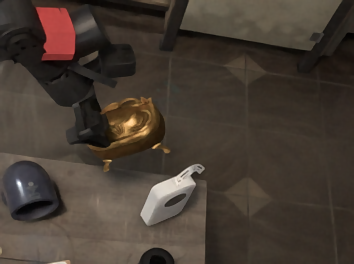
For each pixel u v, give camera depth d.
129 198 1.188
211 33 2.344
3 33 0.744
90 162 2.083
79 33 0.810
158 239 1.153
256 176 2.188
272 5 2.209
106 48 0.885
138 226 1.159
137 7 2.529
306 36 2.337
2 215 1.116
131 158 2.124
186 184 1.078
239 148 2.241
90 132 0.856
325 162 2.286
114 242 1.132
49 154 2.068
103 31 0.829
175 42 2.465
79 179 1.188
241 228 2.061
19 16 0.753
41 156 2.058
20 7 0.762
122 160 2.113
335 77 2.538
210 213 2.068
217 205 2.091
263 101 2.388
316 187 2.215
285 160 2.253
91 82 0.904
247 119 2.324
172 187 1.069
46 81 0.854
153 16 2.519
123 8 2.510
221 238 2.025
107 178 1.202
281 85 2.453
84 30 0.809
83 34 0.811
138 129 0.949
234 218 2.076
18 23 0.746
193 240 1.166
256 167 2.210
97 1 2.502
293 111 2.391
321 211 2.163
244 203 2.117
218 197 2.109
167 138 2.201
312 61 2.455
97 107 0.995
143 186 1.208
